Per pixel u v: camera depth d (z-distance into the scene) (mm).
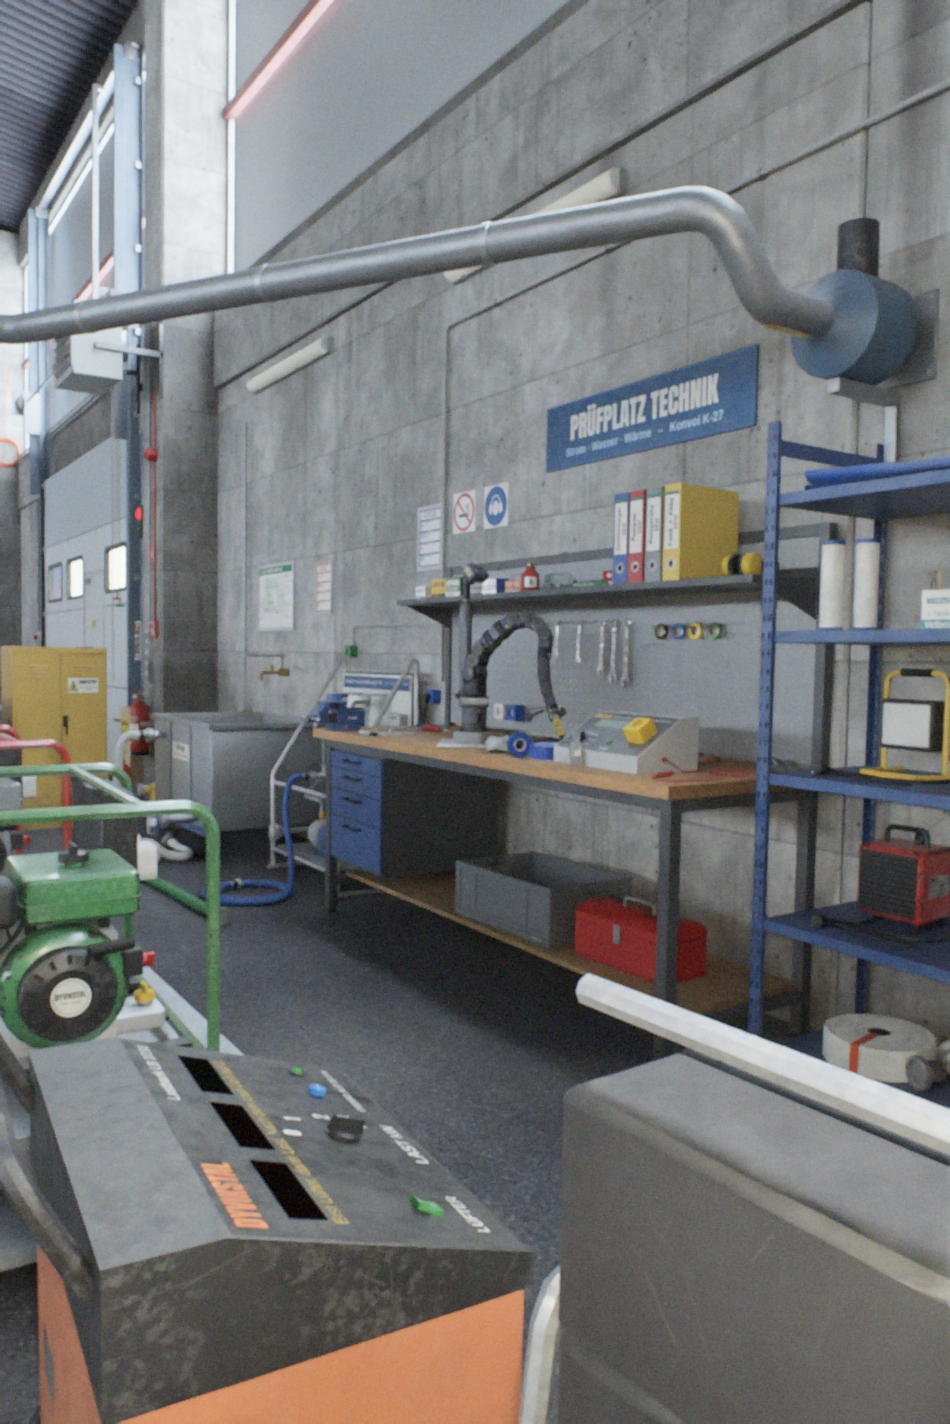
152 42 7942
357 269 3105
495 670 4885
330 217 6287
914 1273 490
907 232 3076
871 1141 618
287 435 6985
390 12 5919
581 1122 674
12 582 15386
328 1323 894
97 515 11133
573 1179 682
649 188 3999
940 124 2978
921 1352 483
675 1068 726
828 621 2849
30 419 13320
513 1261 986
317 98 6758
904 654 3119
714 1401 587
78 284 12513
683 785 2934
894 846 2847
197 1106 1124
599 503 4290
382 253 3058
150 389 8100
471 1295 965
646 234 2748
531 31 4726
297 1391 889
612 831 4264
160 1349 823
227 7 7976
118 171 9690
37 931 1867
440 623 5160
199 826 6095
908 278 3078
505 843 4915
